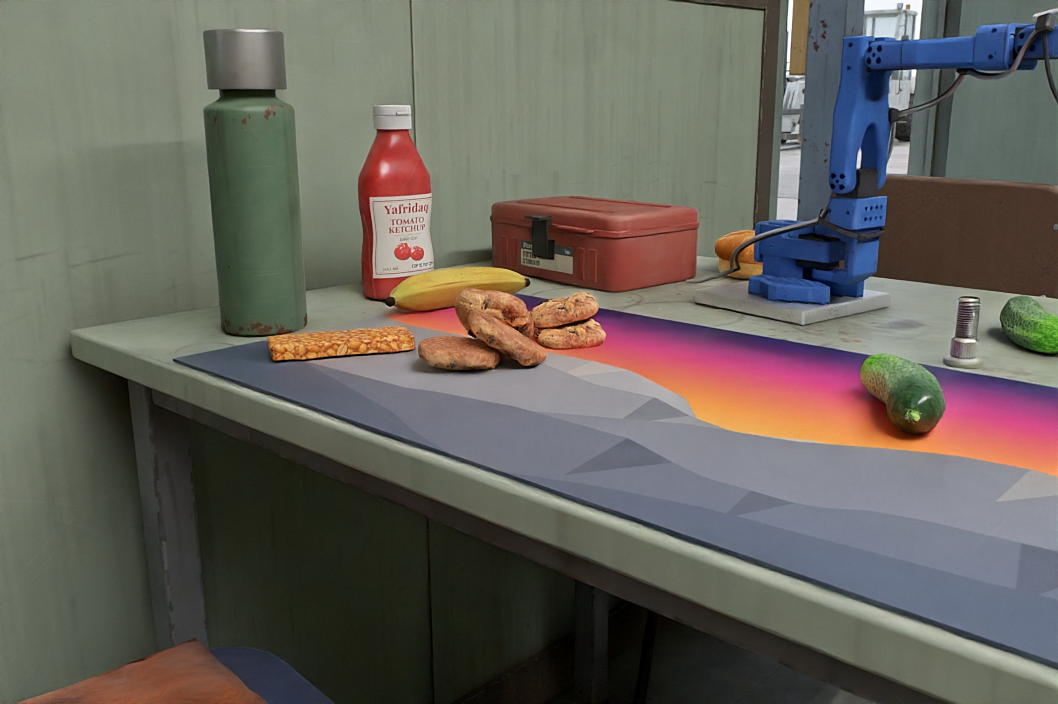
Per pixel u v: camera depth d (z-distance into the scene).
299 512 1.201
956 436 0.626
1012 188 1.423
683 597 0.486
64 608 1.005
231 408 0.758
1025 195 1.410
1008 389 0.726
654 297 1.084
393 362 0.810
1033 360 0.817
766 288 0.992
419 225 1.074
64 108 0.925
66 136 0.931
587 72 1.451
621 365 0.797
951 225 1.490
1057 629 0.399
